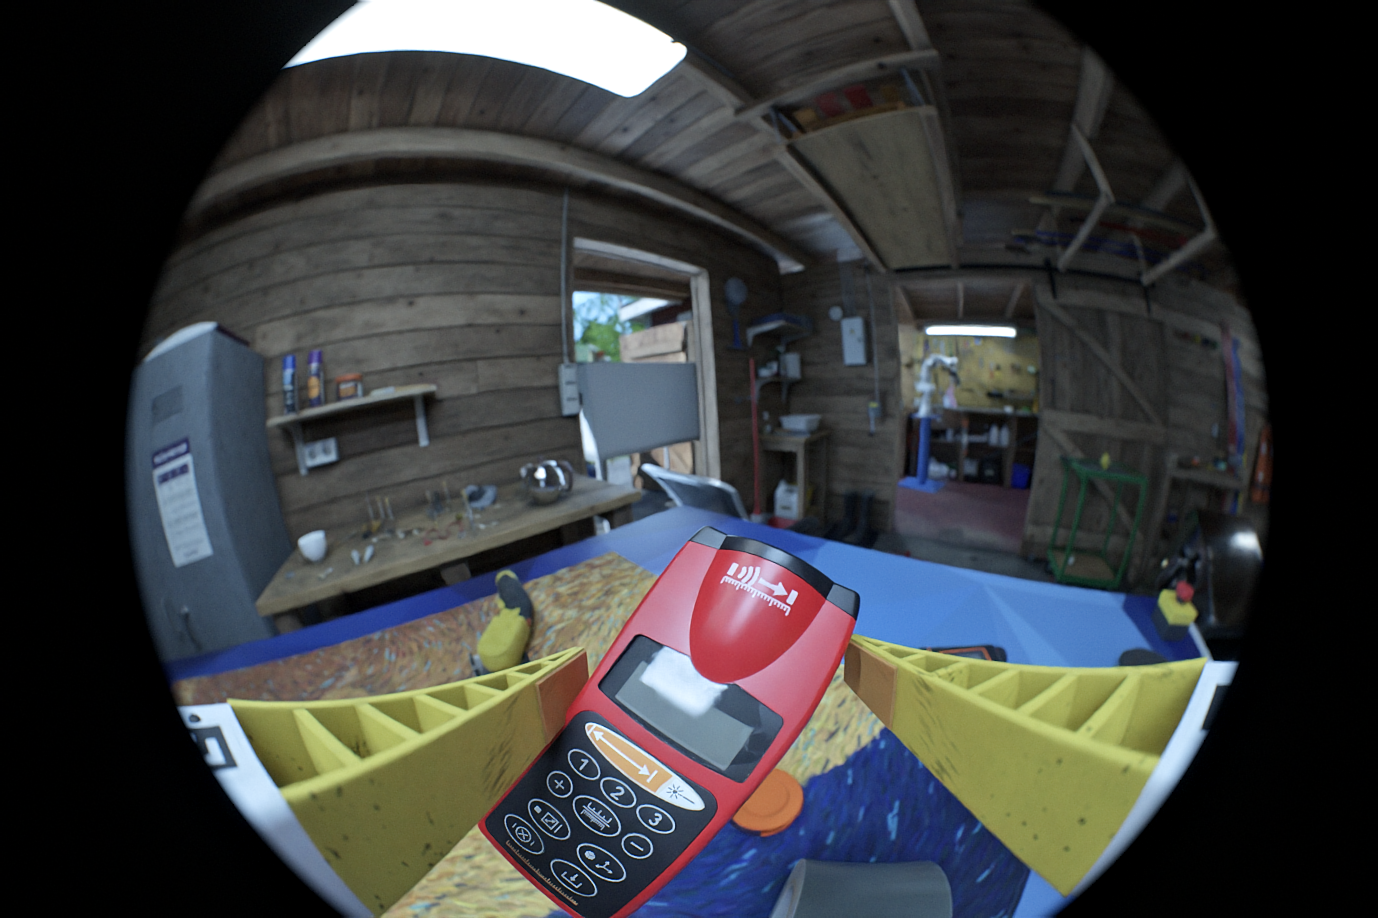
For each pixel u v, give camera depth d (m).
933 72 0.275
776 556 0.099
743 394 2.325
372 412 0.775
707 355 2.068
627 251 1.509
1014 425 2.774
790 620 0.088
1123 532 0.902
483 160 0.752
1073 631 0.217
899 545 2.184
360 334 0.680
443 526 0.750
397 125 0.330
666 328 3.539
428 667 0.299
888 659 0.071
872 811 0.140
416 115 0.342
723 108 0.734
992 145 0.530
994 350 3.055
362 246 0.579
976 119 0.433
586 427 1.975
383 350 0.764
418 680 0.270
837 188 0.821
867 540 2.342
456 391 1.012
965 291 2.392
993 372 3.141
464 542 0.651
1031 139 0.350
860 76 0.392
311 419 0.575
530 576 0.582
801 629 0.088
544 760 0.066
